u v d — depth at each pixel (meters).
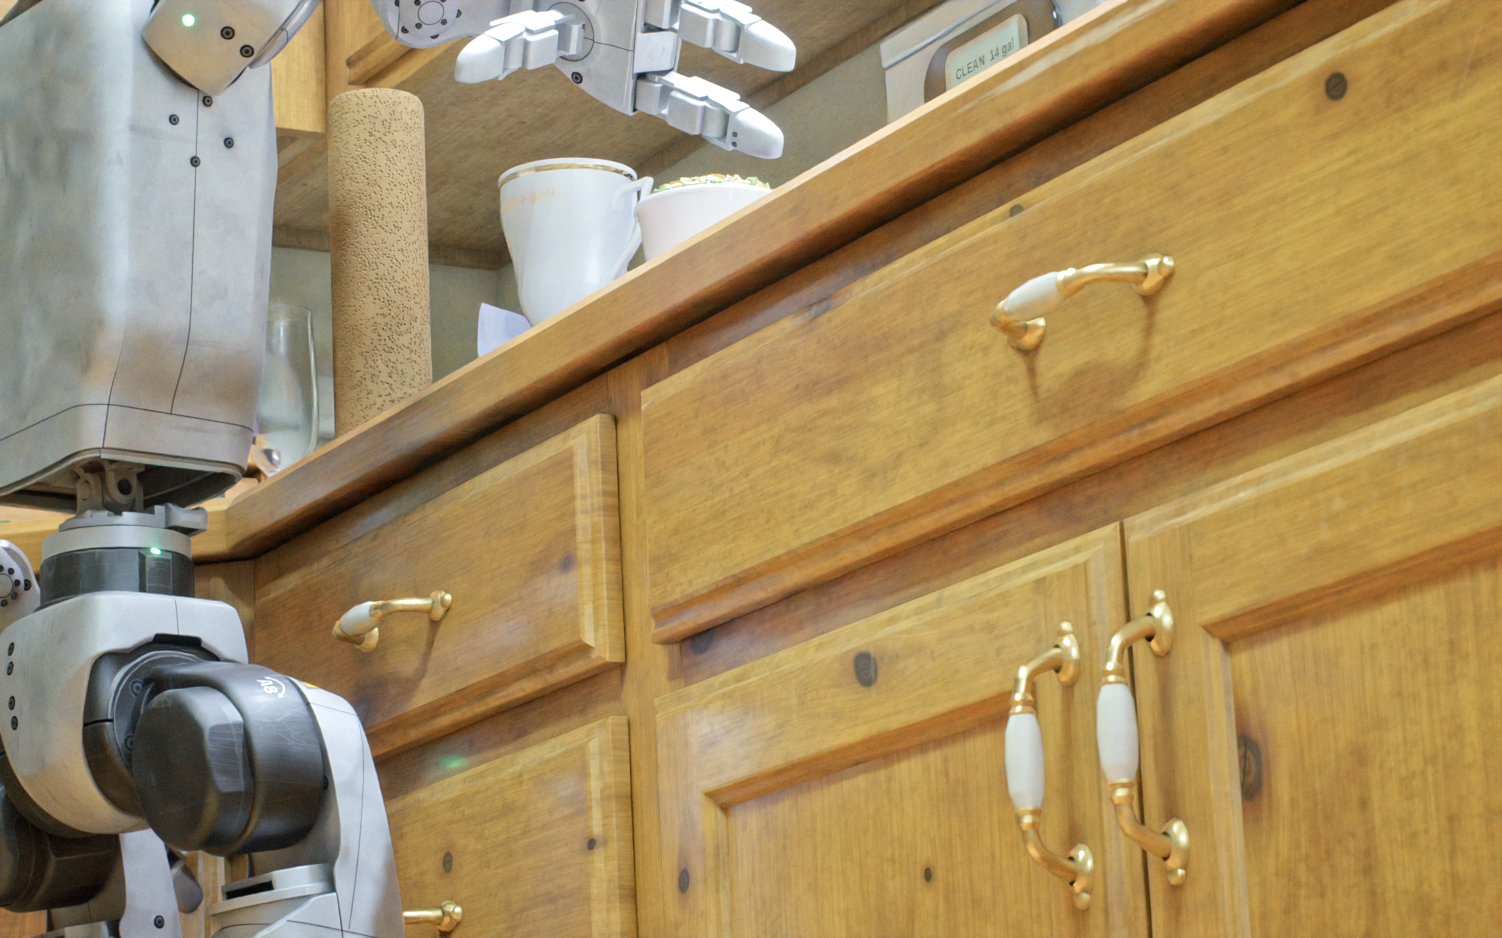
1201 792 1.771
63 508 2.432
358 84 3.382
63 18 2.363
